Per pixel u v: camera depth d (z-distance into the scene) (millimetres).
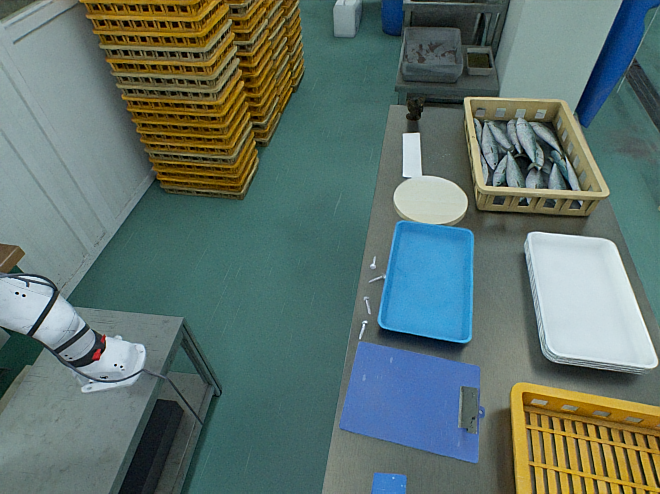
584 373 1015
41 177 2044
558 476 868
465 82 2491
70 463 1153
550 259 1218
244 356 2018
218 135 2419
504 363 1041
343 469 894
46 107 2028
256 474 1666
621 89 3572
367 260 1285
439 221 1355
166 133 2464
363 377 1028
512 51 2506
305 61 4187
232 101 2405
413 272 1244
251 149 2805
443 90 2475
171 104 2319
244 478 1658
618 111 3342
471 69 2521
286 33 3377
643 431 911
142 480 1440
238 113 2556
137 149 2790
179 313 2202
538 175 1490
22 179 1968
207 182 2701
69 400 1275
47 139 2072
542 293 1139
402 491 857
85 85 2284
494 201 1415
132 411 1245
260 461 1698
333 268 2366
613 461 883
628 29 2362
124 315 1478
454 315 1138
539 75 2578
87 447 1180
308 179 2916
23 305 997
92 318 1475
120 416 1236
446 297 1179
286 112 3536
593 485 854
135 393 1282
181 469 1562
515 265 1249
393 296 1188
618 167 2869
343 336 2070
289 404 1852
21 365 1812
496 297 1174
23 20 1860
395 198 1438
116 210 2650
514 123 1702
